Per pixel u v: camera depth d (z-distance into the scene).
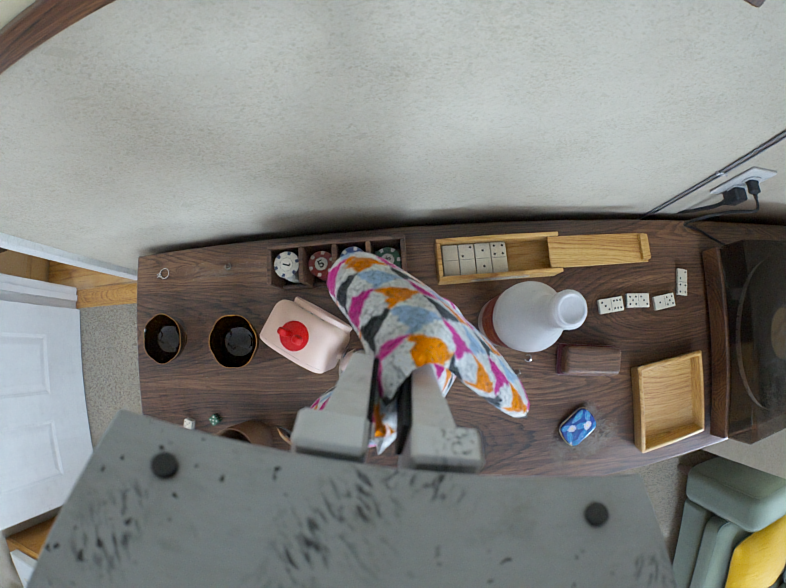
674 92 0.245
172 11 0.157
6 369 0.970
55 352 1.275
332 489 0.070
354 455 0.084
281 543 0.058
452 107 0.304
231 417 0.596
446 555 0.060
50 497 1.038
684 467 1.211
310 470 0.072
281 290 0.612
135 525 0.052
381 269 0.164
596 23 0.185
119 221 0.485
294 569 0.054
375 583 0.054
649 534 0.063
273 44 0.209
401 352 0.114
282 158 0.379
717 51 0.176
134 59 0.187
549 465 0.560
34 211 0.374
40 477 1.023
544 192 0.517
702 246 0.578
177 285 0.624
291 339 0.444
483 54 0.232
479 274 0.552
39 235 0.465
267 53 0.217
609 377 0.568
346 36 0.210
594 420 0.546
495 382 0.149
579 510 0.070
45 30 0.113
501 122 0.329
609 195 0.523
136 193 0.403
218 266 0.623
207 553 0.053
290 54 0.222
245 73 0.234
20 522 0.904
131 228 0.525
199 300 0.619
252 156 0.365
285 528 0.061
